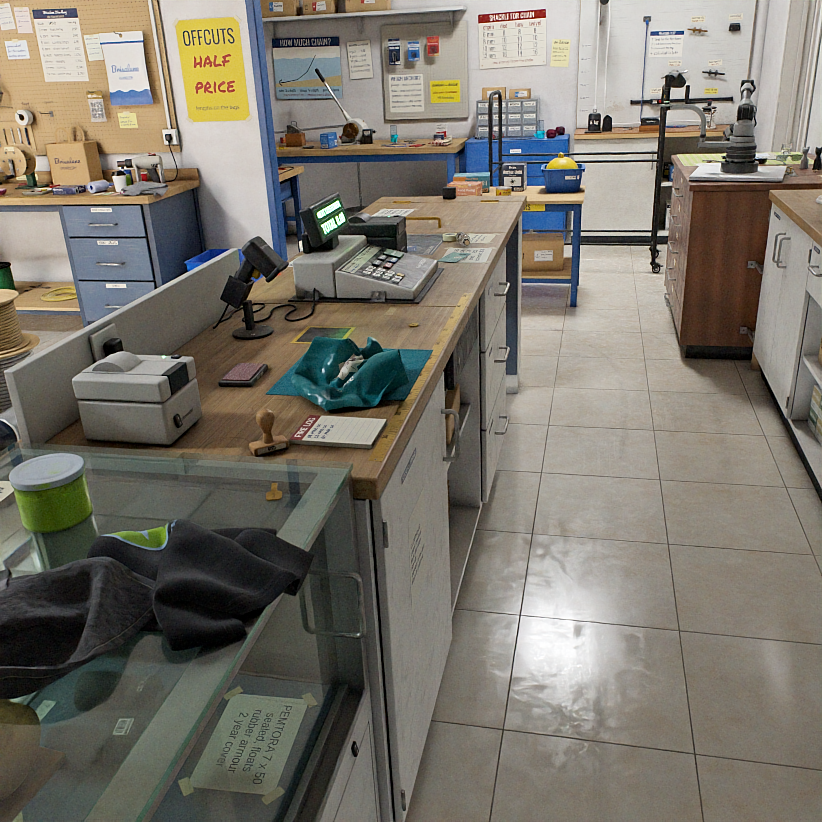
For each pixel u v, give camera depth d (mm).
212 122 4920
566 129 6971
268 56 7250
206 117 4912
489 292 2556
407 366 1729
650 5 6438
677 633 2291
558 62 6774
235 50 4719
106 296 4816
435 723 2022
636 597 2449
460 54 6886
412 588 1588
